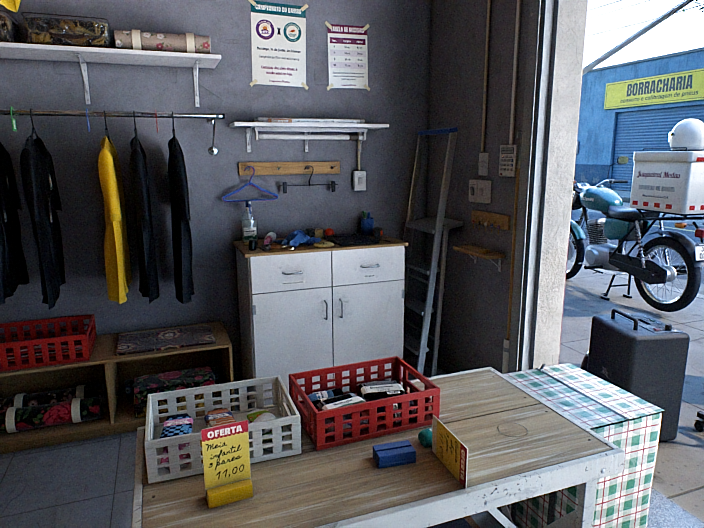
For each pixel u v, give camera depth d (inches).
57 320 103.26
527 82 86.76
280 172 115.34
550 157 88.97
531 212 89.98
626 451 62.34
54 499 80.69
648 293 174.17
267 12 108.50
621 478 62.94
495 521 75.23
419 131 121.35
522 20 92.11
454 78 114.00
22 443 93.91
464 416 61.22
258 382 61.68
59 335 103.93
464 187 113.59
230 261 115.77
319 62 114.28
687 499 79.60
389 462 51.31
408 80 122.31
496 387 68.75
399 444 53.02
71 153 100.97
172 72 104.46
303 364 107.75
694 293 157.67
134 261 108.75
